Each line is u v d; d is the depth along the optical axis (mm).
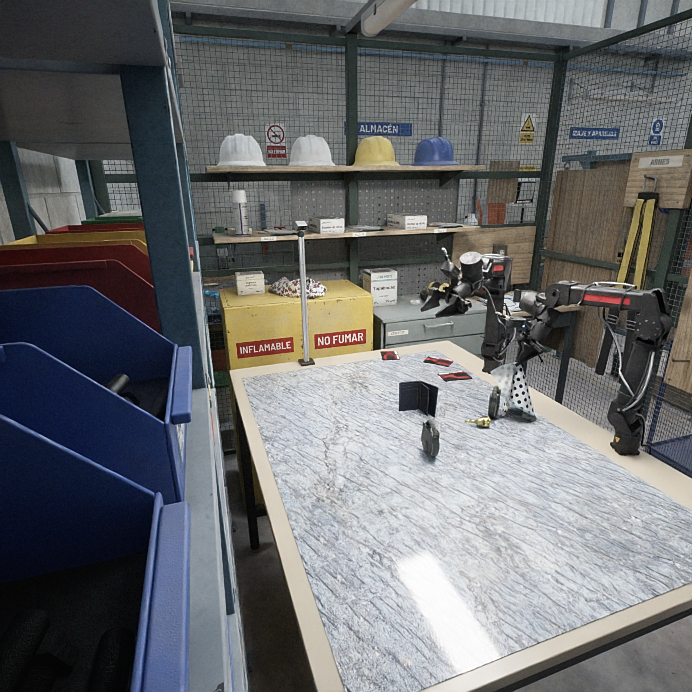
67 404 243
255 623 1766
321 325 2109
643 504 1049
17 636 143
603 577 857
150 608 149
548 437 1330
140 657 132
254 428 1407
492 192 2700
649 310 1101
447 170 2307
